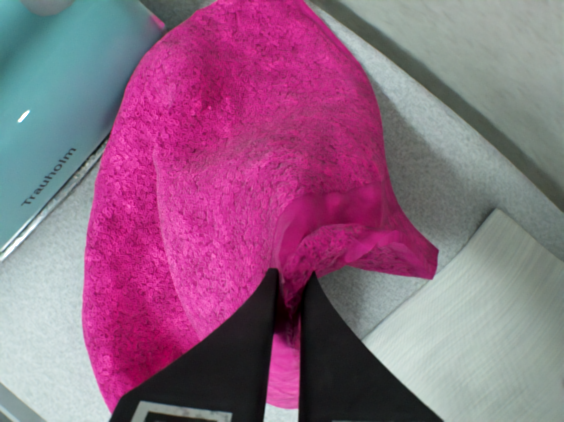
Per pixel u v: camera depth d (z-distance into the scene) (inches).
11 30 7.32
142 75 8.47
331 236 5.33
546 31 8.13
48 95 7.62
